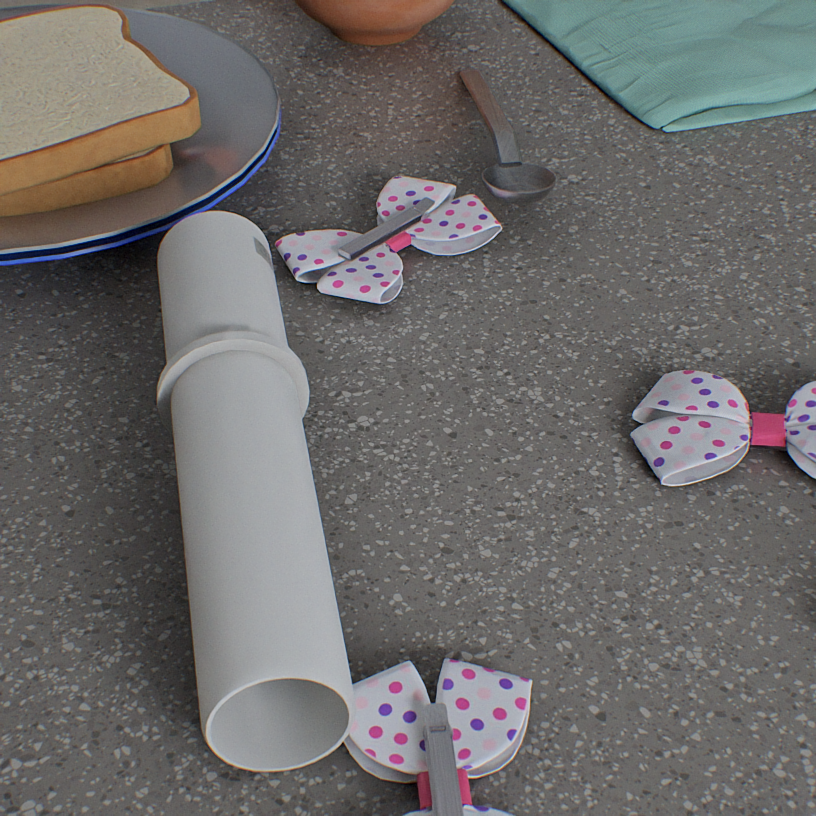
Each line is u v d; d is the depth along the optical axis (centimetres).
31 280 57.1
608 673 42.4
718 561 45.7
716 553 45.9
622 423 50.6
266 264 51.8
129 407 51.4
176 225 52.6
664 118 65.1
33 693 42.0
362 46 71.5
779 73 67.2
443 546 46.2
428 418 50.8
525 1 74.0
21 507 47.7
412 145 64.5
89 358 53.4
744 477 48.5
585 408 51.2
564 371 52.7
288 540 41.1
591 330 54.5
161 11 74.5
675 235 59.1
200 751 40.4
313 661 38.1
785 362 53.0
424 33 72.5
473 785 39.5
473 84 67.3
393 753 39.4
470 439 50.0
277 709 41.3
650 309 55.4
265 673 37.6
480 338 54.2
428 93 68.0
